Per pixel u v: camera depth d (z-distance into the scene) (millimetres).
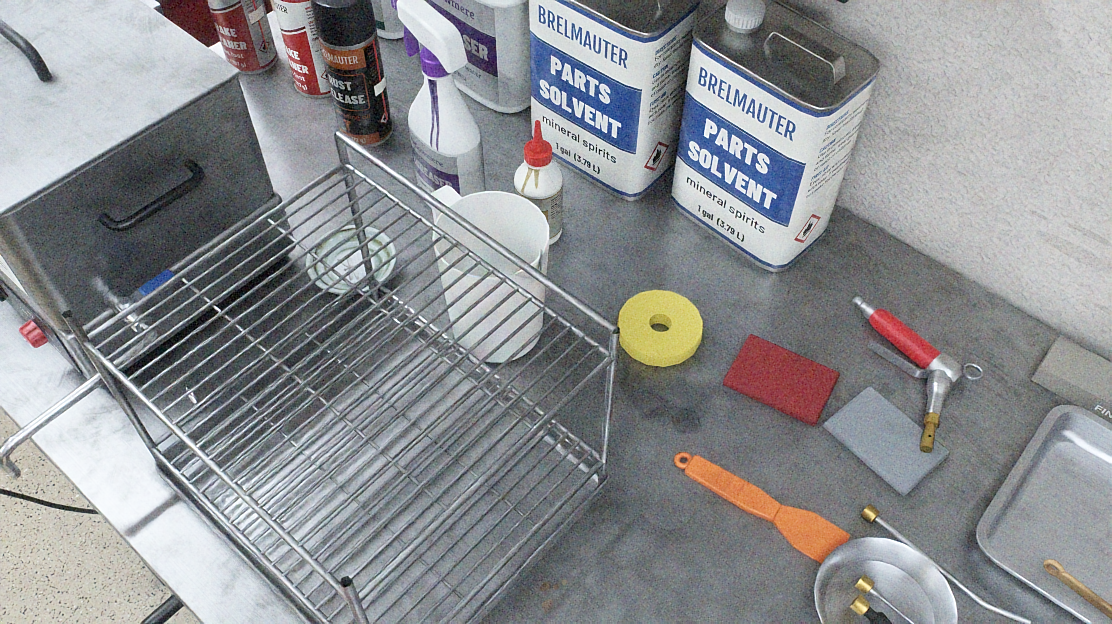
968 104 987
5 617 1797
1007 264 1073
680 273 1116
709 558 916
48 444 981
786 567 912
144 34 948
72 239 877
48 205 840
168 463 909
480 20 1168
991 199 1037
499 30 1166
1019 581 907
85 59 925
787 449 984
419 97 1060
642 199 1182
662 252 1134
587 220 1162
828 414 1009
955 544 927
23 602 1813
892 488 960
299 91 1285
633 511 943
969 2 922
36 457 1987
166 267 980
